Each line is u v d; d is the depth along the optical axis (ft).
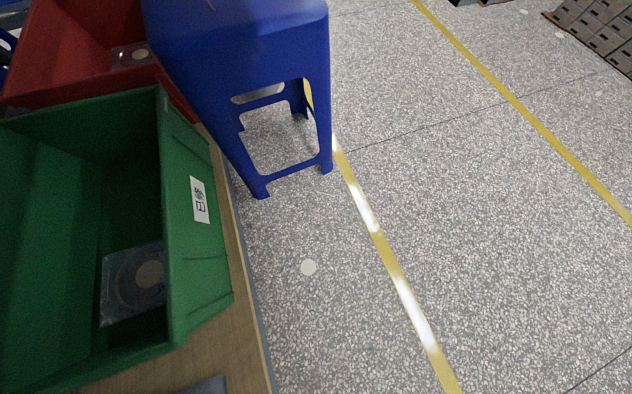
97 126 1.174
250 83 0.903
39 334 0.888
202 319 0.843
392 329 1.636
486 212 2.054
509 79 2.842
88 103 1.040
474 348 1.600
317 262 1.824
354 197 2.082
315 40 0.863
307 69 0.966
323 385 1.487
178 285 0.739
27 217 0.979
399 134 2.422
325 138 1.568
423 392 1.487
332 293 1.727
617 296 1.773
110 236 1.288
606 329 1.671
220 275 1.108
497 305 1.724
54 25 1.487
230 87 0.879
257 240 1.888
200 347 1.086
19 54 1.176
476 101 2.663
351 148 2.327
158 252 1.134
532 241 1.948
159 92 1.071
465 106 2.624
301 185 2.125
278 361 1.536
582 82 2.854
